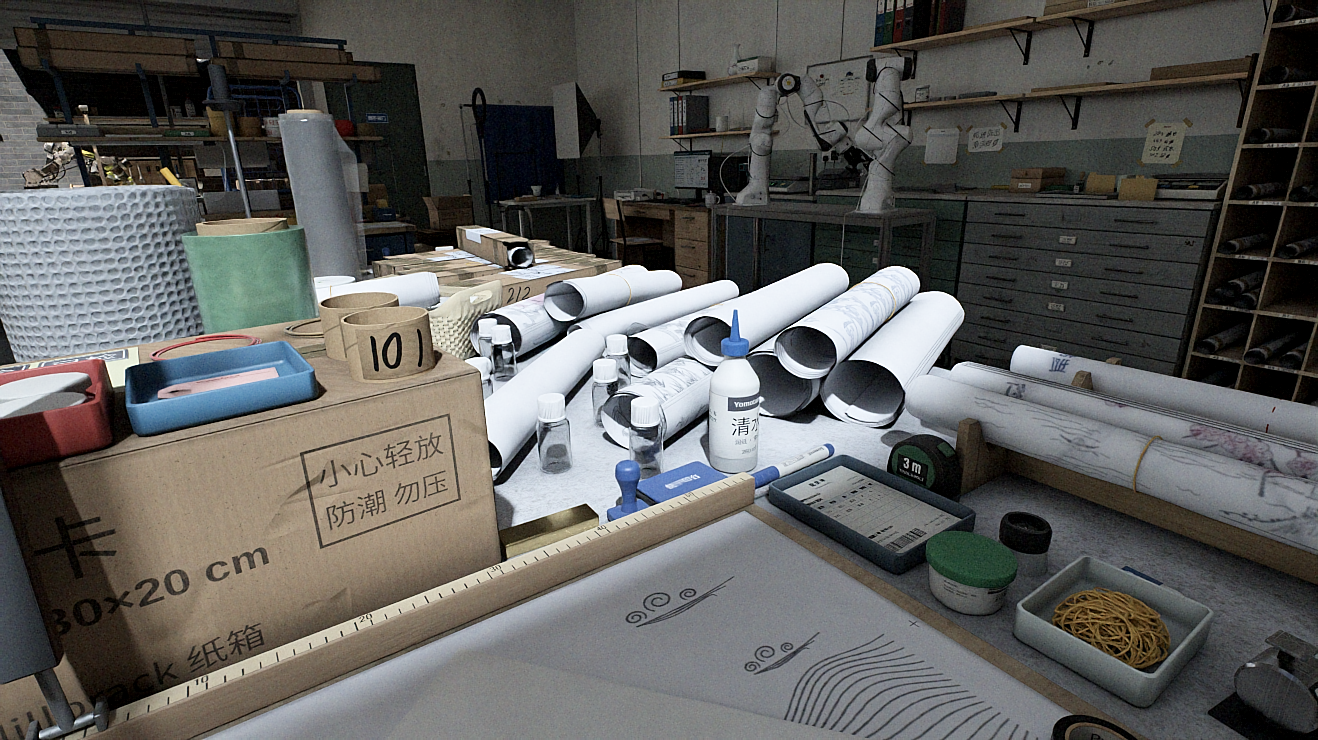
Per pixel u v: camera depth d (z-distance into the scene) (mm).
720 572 557
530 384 872
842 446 819
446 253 2102
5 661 334
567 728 393
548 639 485
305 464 447
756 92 5074
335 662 451
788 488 699
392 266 1876
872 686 435
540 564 531
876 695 427
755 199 3647
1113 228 2684
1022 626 482
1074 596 519
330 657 448
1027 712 412
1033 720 406
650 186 6510
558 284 1262
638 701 411
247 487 428
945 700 422
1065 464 625
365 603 498
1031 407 657
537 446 842
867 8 4143
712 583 543
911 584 555
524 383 870
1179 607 493
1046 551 558
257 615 450
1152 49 2989
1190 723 416
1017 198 2971
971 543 541
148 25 3086
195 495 410
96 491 378
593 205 7535
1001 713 411
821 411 932
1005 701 420
